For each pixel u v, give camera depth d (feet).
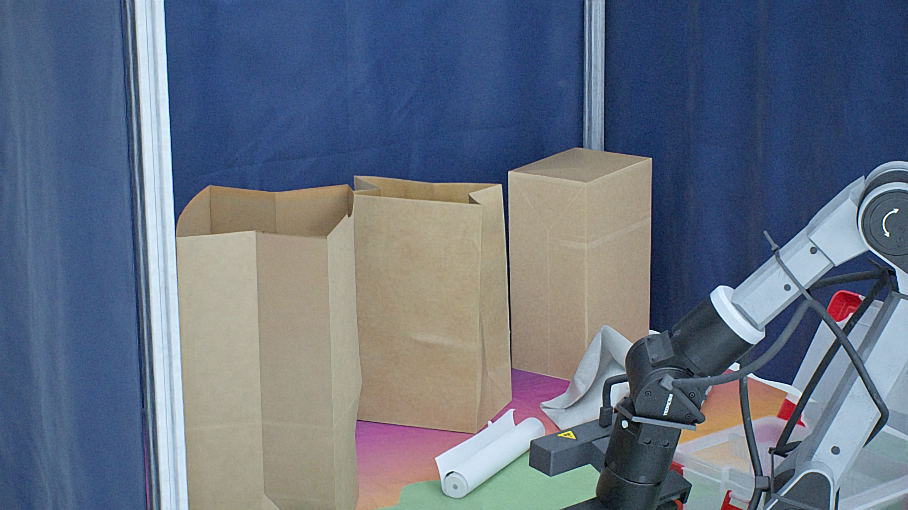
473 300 8.006
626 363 6.238
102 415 4.777
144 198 4.536
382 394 8.224
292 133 8.545
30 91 4.815
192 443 6.834
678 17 8.813
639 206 8.799
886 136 7.921
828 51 8.084
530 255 8.675
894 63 7.825
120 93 4.472
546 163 8.752
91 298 4.721
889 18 7.806
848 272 8.172
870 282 8.115
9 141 5.062
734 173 8.699
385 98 8.733
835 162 8.126
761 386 8.616
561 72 9.238
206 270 6.704
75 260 4.739
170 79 8.182
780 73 8.327
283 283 6.726
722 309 6.004
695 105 8.770
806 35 8.197
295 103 8.517
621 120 9.216
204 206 7.245
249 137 8.461
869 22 7.876
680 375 6.044
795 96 8.303
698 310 6.065
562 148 9.332
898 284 5.880
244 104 8.417
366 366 8.222
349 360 6.990
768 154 8.447
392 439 8.090
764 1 8.346
